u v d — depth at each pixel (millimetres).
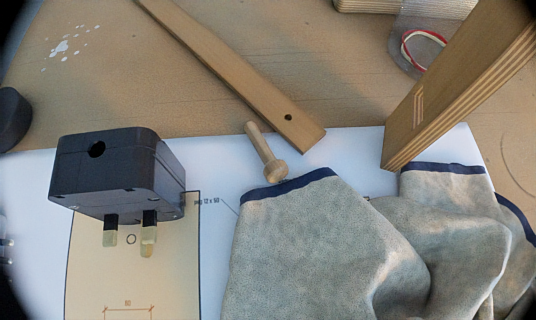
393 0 254
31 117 191
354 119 211
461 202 173
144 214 135
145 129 116
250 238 155
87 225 163
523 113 229
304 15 261
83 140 110
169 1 250
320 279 153
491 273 128
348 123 209
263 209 168
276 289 145
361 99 220
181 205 152
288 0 271
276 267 152
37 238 156
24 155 180
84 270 151
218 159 189
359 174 189
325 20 260
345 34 253
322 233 158
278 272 150
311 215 165
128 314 143
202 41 227
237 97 213
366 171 191
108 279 150
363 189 185
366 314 122
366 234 143
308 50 240
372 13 269
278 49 238
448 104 121
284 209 172
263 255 154
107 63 222
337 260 152
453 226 145
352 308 128
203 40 227
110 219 132
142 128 115
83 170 105
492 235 141
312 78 226
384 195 184
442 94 129
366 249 142
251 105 203
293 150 195
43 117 195
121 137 112
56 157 107
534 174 201
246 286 143
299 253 161
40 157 180
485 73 97
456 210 170
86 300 144
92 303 143
